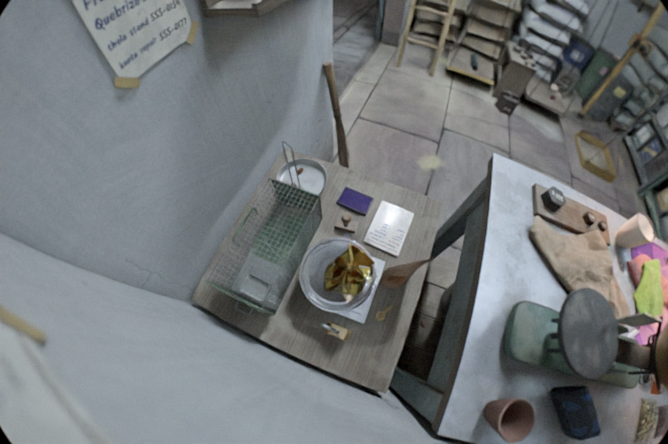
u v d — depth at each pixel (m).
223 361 0.321
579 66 1.901
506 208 0.485
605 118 1.900
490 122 1.827
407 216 0.719
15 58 0.128
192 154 0.493
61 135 0.226
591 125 1.937
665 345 0.187
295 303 0.621
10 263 0.145
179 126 0.429
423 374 0.896
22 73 0.145
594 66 1.832
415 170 1.578
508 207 0.486
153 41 0.295
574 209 0.465
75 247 0.293
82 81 0.225
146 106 0.343
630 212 1.452
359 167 1.586
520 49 1.656
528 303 0.366
